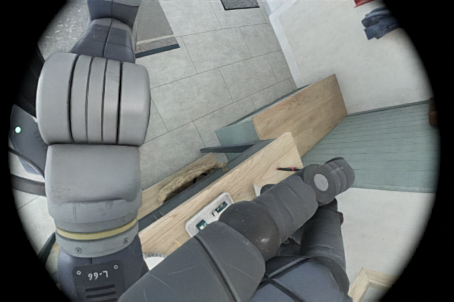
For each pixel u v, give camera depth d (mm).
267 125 1105
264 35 1805
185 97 1344
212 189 529
